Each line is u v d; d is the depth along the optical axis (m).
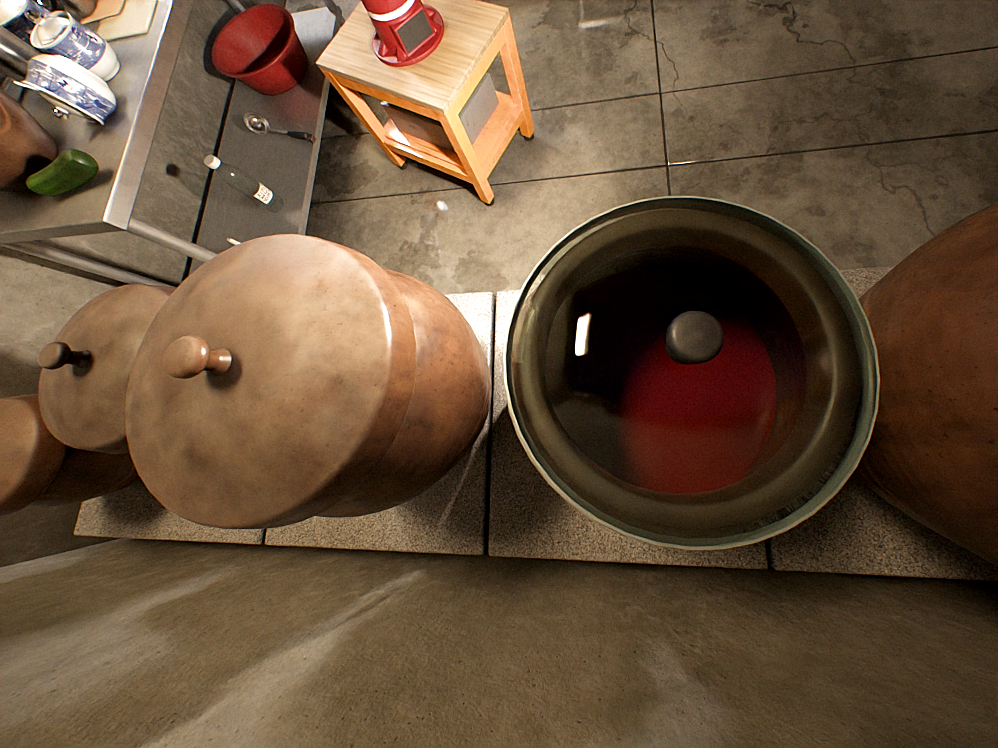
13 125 0.642
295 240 0.403
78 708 0.403
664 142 1.179
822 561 0.641
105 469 0.736
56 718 0.389
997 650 0.494
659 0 1.311
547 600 0.641
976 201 0.987
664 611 0.601
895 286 0.424
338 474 0.341
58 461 0.668
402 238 1.245
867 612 0.594
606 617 0.584
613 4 1.338
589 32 1.326
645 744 0.353
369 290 0.375
